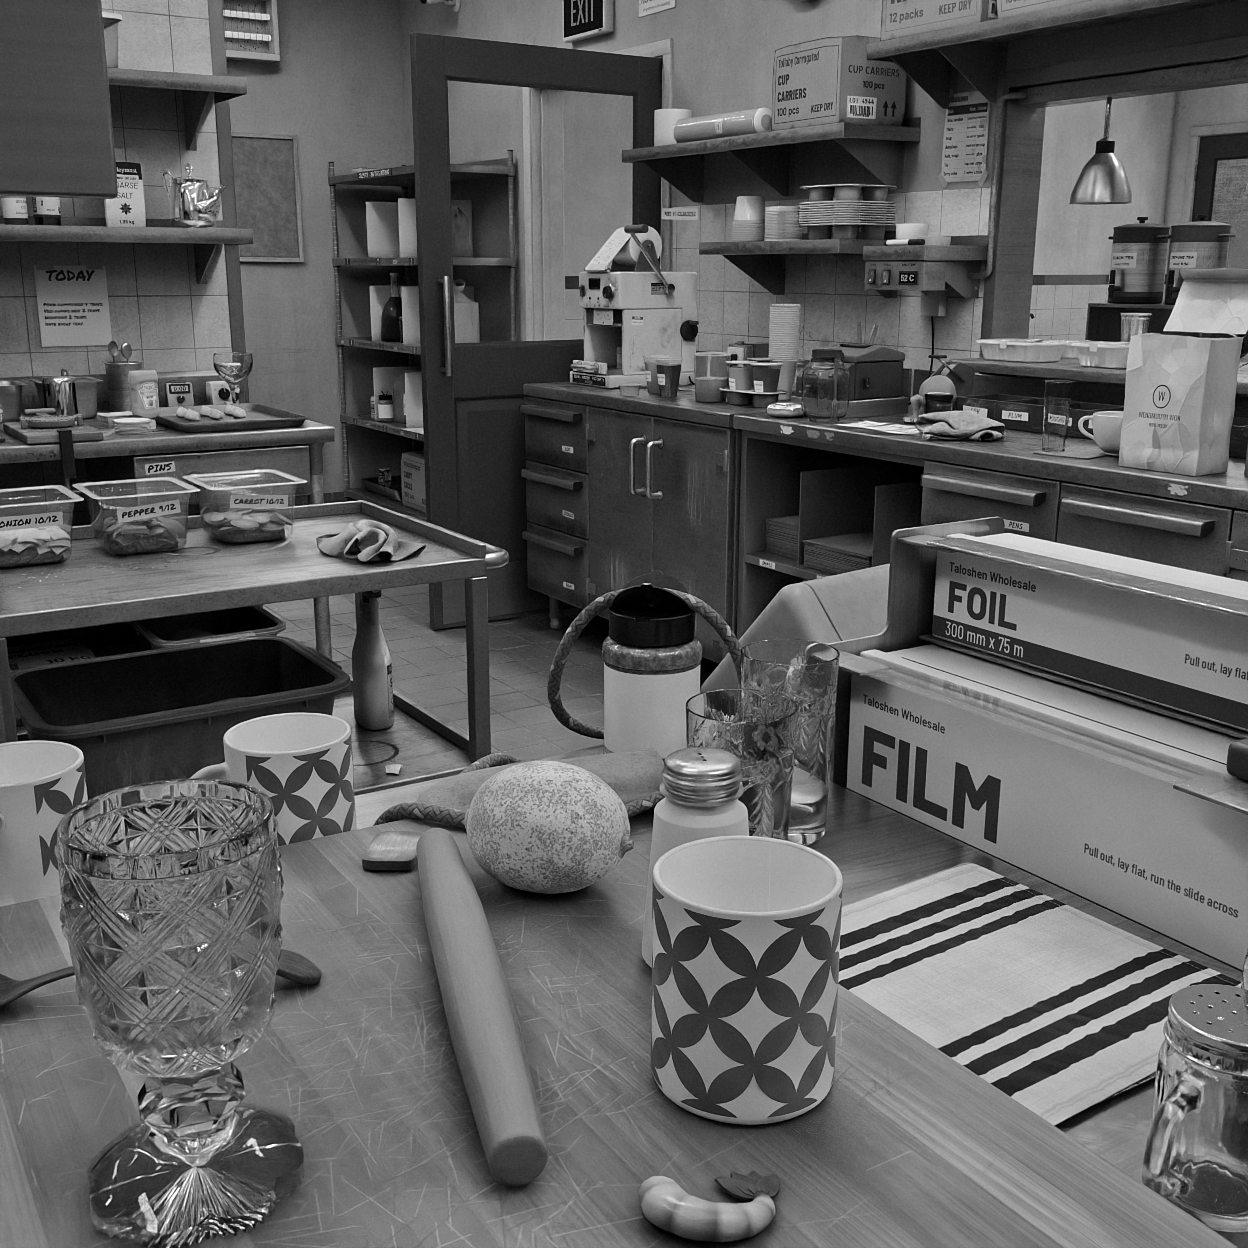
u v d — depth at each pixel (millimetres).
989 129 3880
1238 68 3265
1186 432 2736
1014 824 913
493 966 637
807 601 2018
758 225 4526
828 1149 549
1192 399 2717
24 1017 644
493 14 6144
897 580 1053
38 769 860
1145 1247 495
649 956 679
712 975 547
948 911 834
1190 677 879
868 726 1023
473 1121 566
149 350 4034
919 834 959
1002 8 3471
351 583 2052
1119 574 912
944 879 878
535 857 736
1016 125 3848
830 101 4000
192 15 3905
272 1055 613
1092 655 942
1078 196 3657
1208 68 3328
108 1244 495
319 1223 506
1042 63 3701
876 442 3421
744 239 4535
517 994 665
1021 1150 548
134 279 3971
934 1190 525
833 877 577
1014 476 3067
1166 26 3380
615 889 777
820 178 4491
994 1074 666
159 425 3589
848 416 3801
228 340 4150
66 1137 556
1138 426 2823
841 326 4500
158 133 3923
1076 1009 725
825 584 2059
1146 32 3428
